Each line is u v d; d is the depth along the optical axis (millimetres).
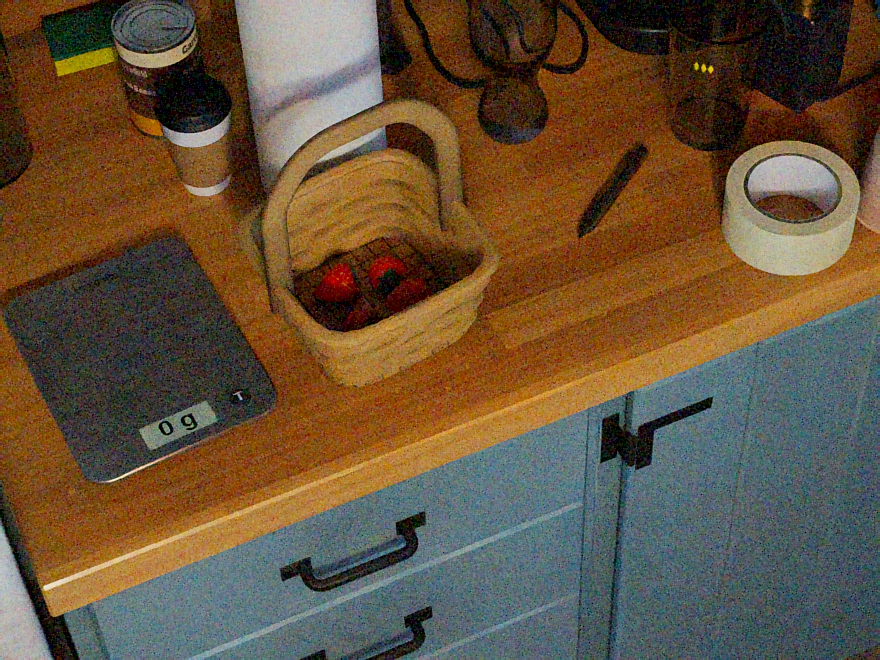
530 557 1791
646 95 1780
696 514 1869
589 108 1772
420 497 1636
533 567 1807
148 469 1527
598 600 1957
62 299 1621
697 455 1787
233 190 1721
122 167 1744
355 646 1771
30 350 1587
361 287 1612
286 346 1603
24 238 1692
